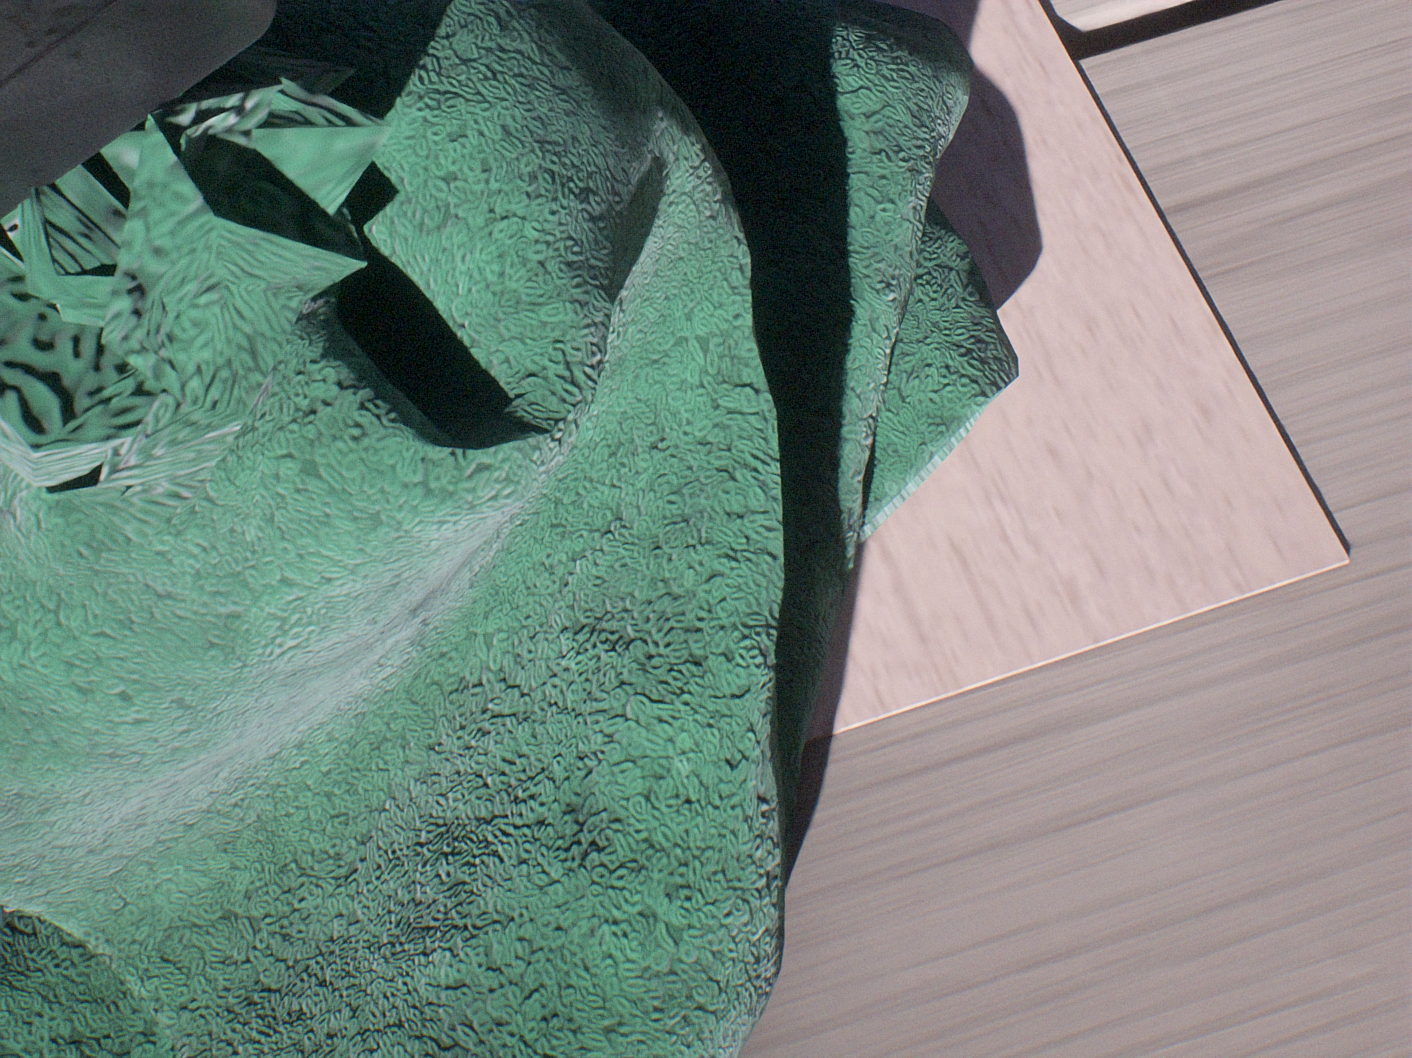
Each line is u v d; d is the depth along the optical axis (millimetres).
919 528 359
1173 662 348
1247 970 325
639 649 306
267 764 315
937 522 360
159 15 250
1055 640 349
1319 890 330
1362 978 324
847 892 332
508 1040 292
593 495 315
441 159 281
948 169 392
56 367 270
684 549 308
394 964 305
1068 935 328
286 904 317
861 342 348
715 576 306
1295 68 402
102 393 268
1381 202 387
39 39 245
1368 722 342
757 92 359
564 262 279
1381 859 332
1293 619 351
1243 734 342
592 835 299
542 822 302
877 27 365
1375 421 367
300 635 279
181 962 317
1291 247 384
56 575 276
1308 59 403
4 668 281
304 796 319
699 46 364
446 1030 295
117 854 312
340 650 286
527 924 297
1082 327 376
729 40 363
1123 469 363
